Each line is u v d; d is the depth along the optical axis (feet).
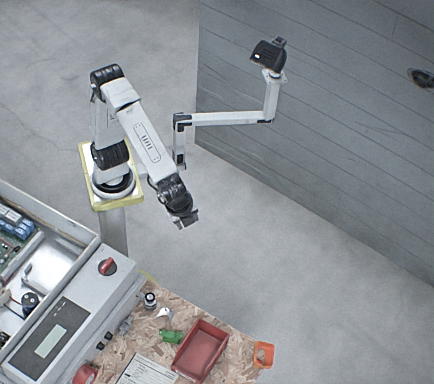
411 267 10.319
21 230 6.996
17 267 7.007
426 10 7.019
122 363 6.935
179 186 5.424
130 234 10.880
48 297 6.399
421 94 7.931
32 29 13.490
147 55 12.991
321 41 8.408
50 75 12.762
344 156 9.638
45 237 7.197
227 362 6.918
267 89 6.567
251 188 11.305
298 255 10.629
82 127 12.054
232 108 10.515
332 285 10.344
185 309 7.237
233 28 9.253
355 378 9.553
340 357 9.730
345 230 10.789
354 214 10.378
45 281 6.927
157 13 13.659
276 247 10.711
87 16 13.654
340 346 9.820
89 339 6.591
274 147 10.521
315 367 9.662
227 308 10.183
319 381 9.550
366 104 8.668
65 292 6.521
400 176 9.157
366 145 9.192
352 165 9.661
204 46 9.897
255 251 10.680
